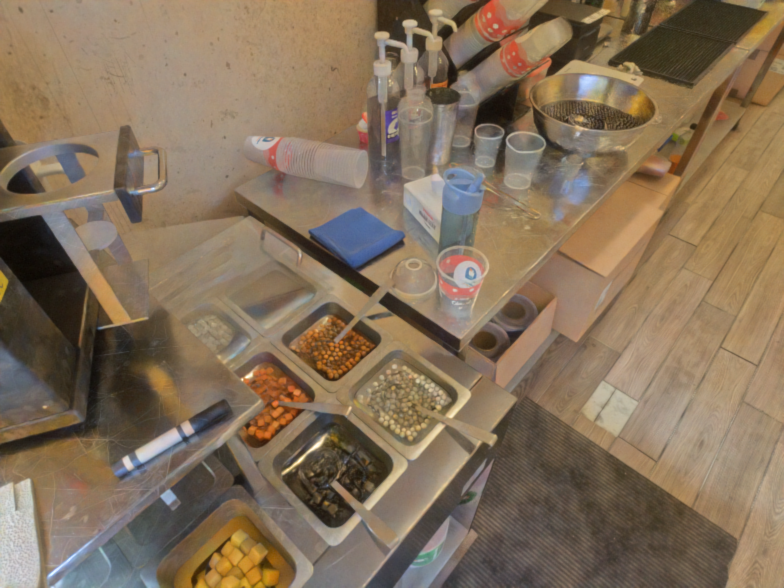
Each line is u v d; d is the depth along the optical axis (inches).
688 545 55.22
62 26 35.65
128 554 25.93
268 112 53.01
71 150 21.81
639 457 62.41
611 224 64.64
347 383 33.05
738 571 53.58
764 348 73.84
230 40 45.76
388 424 31.59
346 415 31.43
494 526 56.74
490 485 59.96
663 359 72.60
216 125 49.06
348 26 55.40
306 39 52.04
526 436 64.28
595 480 60.28
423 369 34.29
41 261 26.26
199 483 28.61
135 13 38.77
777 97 128.56
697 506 58.27
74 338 24.04
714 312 78.68
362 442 31.42
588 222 64.66
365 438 30.89
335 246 41.70
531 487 59.76
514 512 57.77
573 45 66.49
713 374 70.77
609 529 56.43
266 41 48.62
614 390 69.25
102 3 36.79
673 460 62.13
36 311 20.75
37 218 24.53
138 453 21.23
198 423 22.25
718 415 66.35
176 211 50.50
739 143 113.30
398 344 35.23
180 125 46.20
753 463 61.78
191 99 45.75
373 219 44.96
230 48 46.15
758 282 83.15
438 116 47.38
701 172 105.44
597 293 60.57
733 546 55.13
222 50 45.66
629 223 64.95
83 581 25.21
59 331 22.35
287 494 28.05
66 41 36.28
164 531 26.73
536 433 64.56
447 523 47.46
